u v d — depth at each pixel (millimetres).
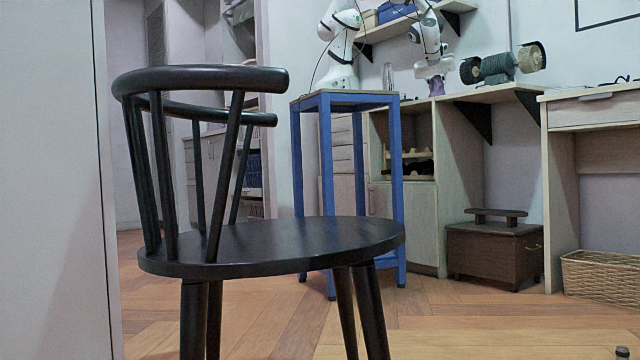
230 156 682
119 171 4445
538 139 2099
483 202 2337
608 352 1246
